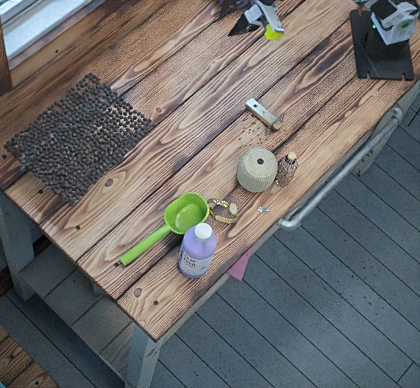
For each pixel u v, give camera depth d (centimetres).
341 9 183.9
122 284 148.9
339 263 251.1
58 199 154.4
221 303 240.3
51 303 207.9
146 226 154.5
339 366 236.9
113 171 158.6
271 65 174.6
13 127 159.8
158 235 149.8
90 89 165.9
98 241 152.4
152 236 149.8
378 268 252.2
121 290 148.4
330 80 175.0
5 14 148.1
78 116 154.9
